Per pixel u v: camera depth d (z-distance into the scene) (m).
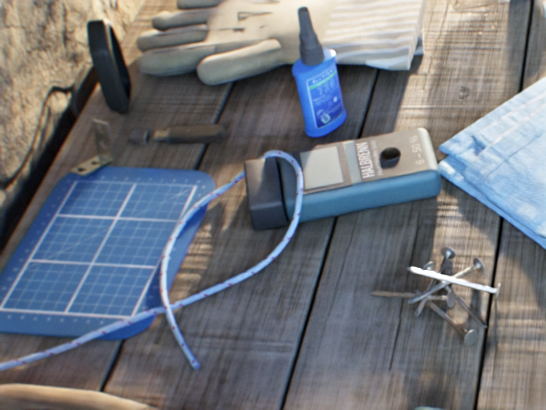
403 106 1.017
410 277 0.867
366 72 1.058
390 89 1.037
